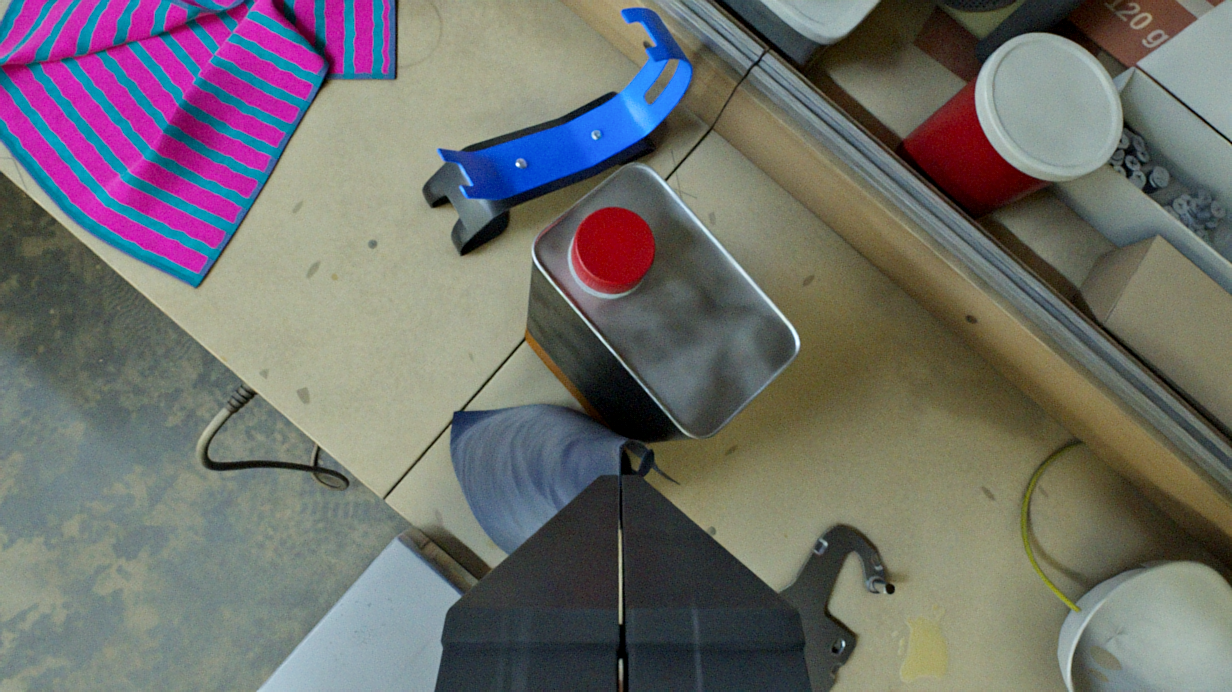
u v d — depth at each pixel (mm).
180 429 1225
